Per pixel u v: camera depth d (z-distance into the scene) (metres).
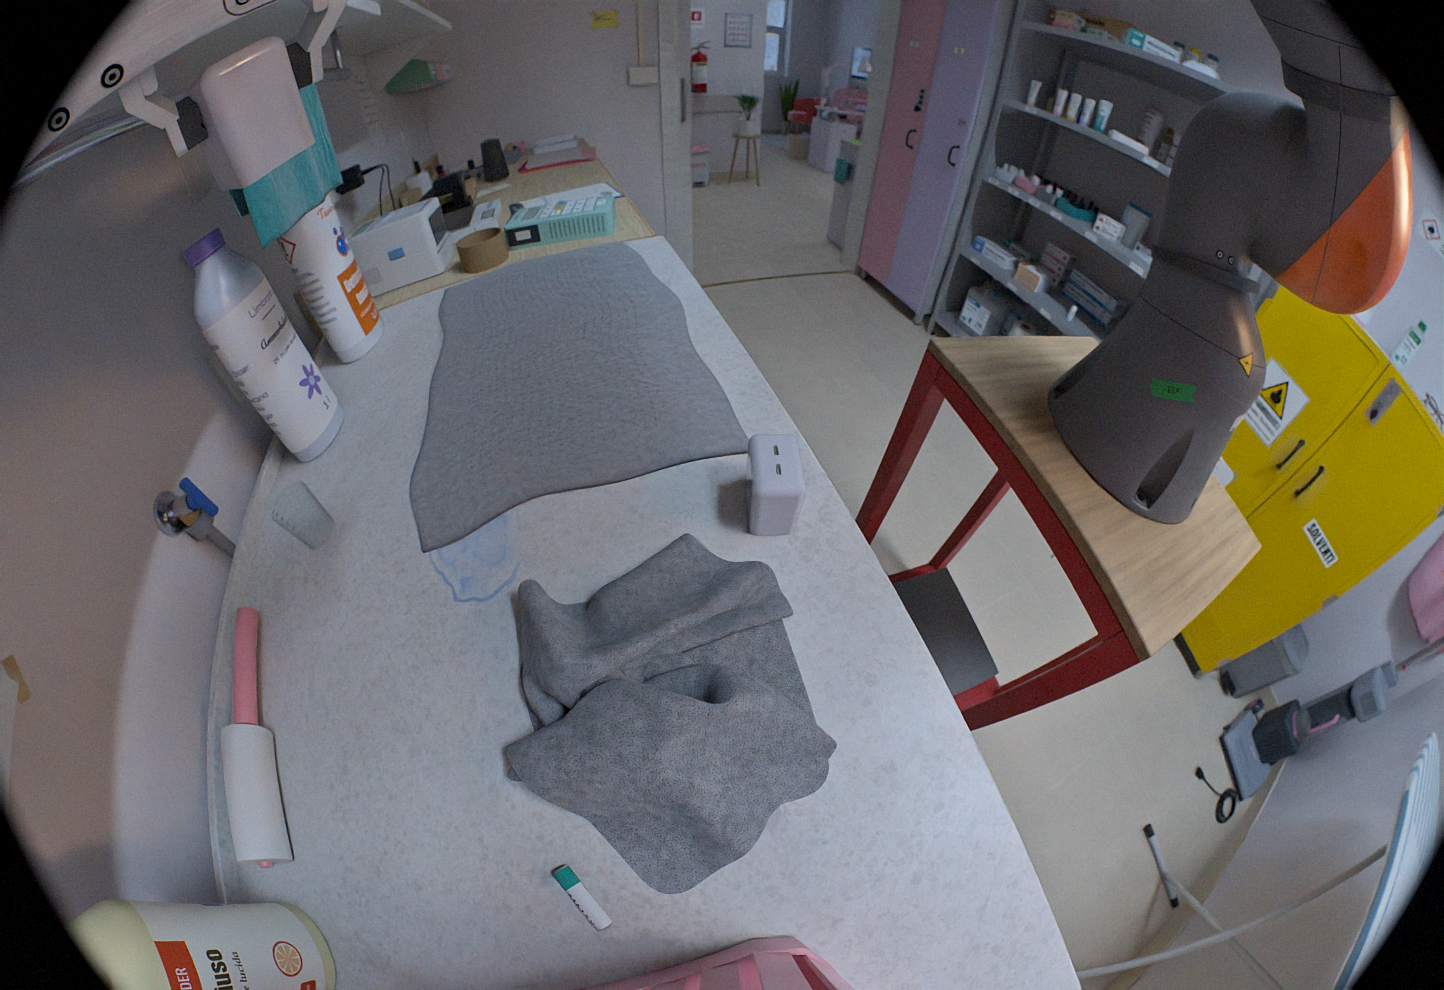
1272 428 0.668
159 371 0.204
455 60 0.949
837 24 4.162
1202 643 0.997
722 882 0.197
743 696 0.224
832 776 0.234
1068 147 1.229
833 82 4.976
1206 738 0.904
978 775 0.229
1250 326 0.211
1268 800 0.631
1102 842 0.788
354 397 0.425
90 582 0.110
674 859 0.202
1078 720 1.020
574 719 0.219
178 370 0.233
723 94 3.034
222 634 0.226
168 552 0.210
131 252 0.131
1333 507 0.497
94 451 0.124
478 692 0.253
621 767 0.201
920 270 1.929
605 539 0.325
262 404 0.287
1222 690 0.994
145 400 0.187
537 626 0.240
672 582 0.293
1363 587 0.502
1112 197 1.168
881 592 0.305
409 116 0.914
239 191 0.158
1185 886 0.617
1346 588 0.455
